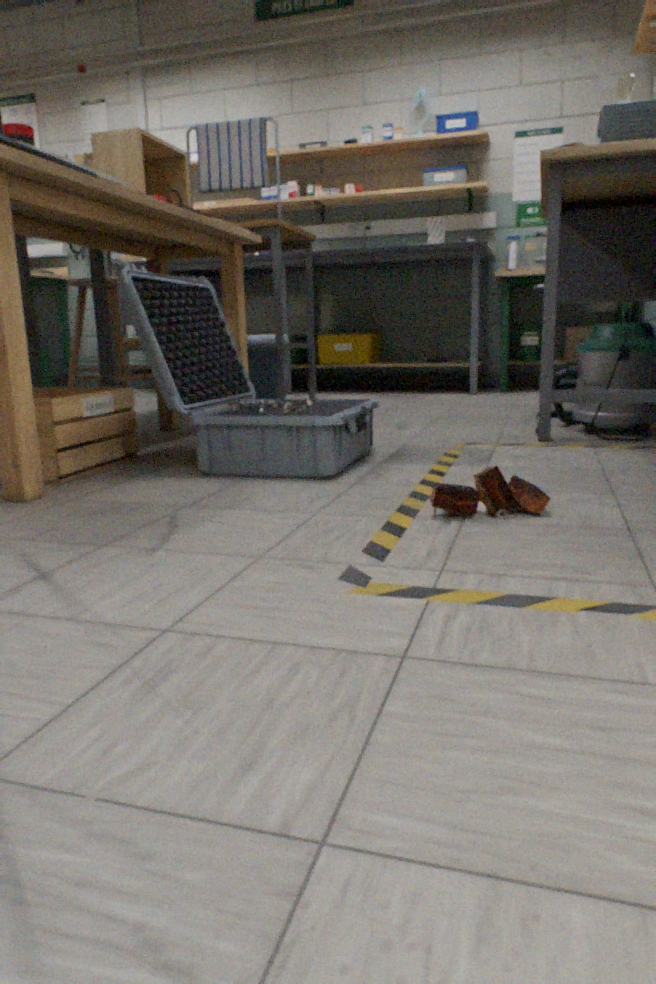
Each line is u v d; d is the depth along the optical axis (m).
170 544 1.211
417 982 0.377
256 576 1.036
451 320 4.724
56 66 5.139
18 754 0.596
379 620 0.864
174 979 0.382
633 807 0.513
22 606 0.936
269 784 0.549
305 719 0.642
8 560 1.140
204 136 2.900
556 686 0.692
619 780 0.544
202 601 0.940
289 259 4.363
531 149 4.353
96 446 1.914
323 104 4.655
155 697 0.687
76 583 1.022
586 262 2.692
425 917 0.419
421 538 1.214
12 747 0.607
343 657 0.765
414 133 4.535
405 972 0.383
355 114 4.611
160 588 0.994
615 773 0.553
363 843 0.482
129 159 2.343
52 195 1.632
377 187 4.671
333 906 0.429
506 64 4.292
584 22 4.126
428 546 1.167
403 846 0.478
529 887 0.440
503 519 1.324
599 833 0.487
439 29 4.356
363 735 0.614
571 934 0.405
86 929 0.416
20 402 1.531
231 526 1.321
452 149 4.487
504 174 4.430
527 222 4.451
